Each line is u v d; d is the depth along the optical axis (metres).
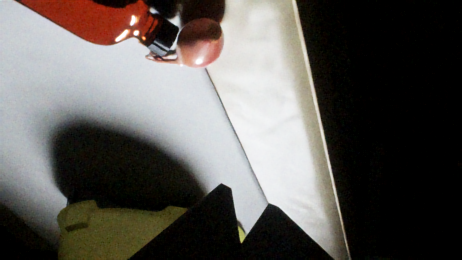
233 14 0.494
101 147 0.729
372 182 1.600
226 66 0.552
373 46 1.400
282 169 0.681
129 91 0.617
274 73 0.545
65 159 0.777
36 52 0.597
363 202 1.534
